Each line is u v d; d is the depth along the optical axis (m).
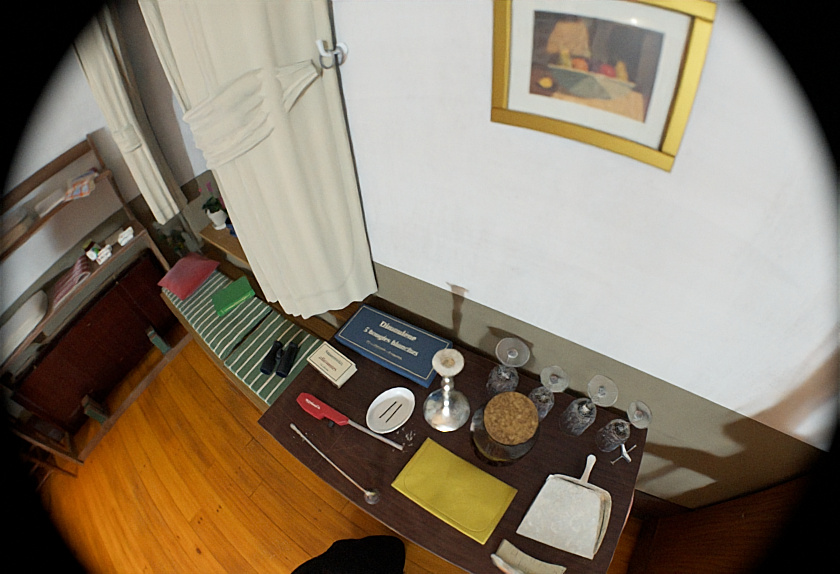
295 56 0.370
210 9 0.248
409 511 0.515
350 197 0.608
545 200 0.422
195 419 1.417
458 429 0.631
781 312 0.266
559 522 0.469
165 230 1.582
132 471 1.143
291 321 1.272
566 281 0.495
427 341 0.753
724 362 0.379
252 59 0.331
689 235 0.316
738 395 0.389
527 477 0.544
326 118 0.469
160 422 1.382
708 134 0.227
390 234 0.667
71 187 0.949
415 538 0.477
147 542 0.892
